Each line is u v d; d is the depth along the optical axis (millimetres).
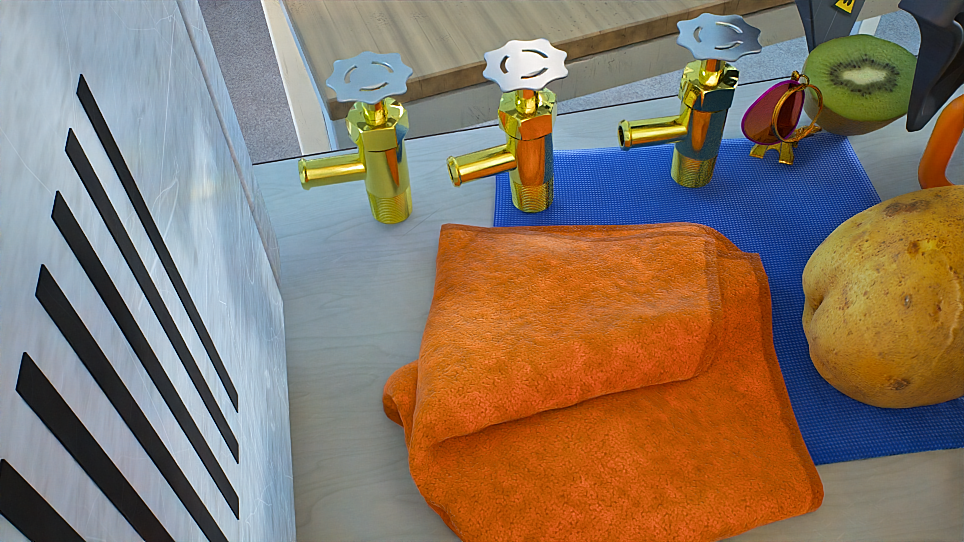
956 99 336
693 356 322
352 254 394
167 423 164
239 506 211
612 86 549
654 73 555
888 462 312
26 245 115
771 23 560
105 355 137
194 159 232
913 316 278
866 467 311
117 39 178
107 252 147
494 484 289
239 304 258
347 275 385
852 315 289
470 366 309
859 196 404
